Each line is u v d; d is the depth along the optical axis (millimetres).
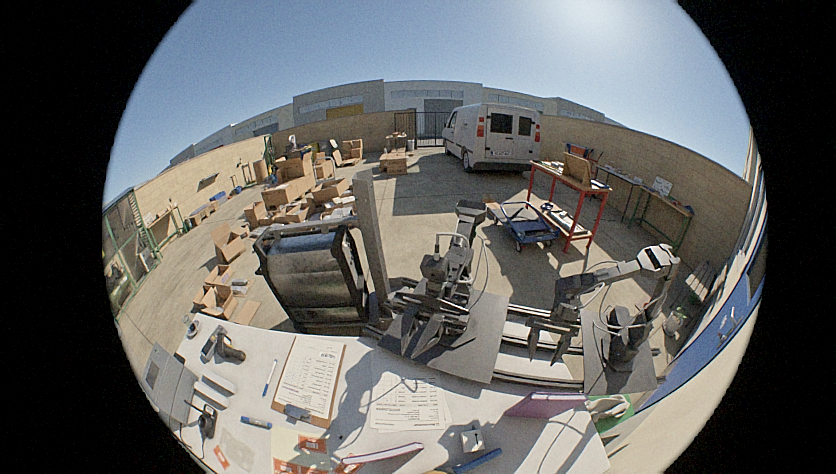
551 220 2560
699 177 1235
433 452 315
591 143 4000
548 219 2601
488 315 705
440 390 492
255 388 368
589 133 3975
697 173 1265
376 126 8521
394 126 8658
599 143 3724
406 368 558
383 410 424
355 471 234
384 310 1419
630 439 205
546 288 1789
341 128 8257
